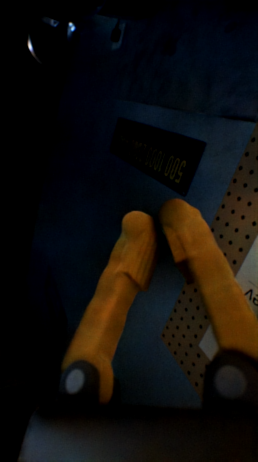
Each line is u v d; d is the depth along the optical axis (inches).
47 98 71.15
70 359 4.79
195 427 2.75
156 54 29.88
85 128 50.73
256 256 16.91
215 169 21.54
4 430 54.21
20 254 88.85
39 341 67.27
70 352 4.88
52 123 74.55
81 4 20.42
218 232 19.81
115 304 5.28
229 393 3.16
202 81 22.95
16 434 54.22
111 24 44.03
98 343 4.82
